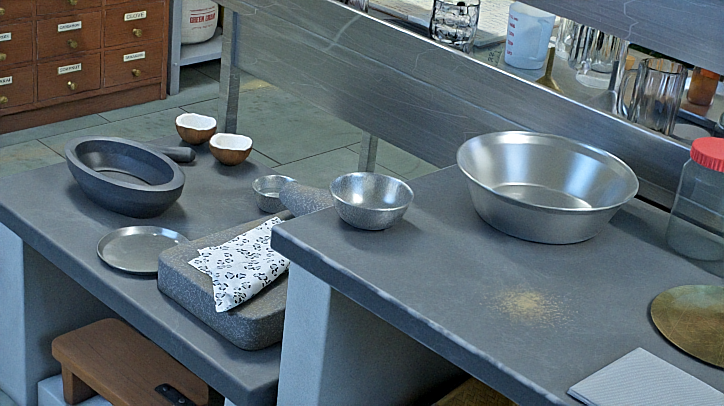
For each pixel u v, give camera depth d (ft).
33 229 7.226
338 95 7.897
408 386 6.323
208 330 6.405
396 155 13.059
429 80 7.106
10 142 12.265
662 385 4.578
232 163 8.228
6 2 11.804
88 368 7.716
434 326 4.850
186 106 13.672
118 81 13.189
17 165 11.801
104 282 6.754
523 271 5.338
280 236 5.442
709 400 4.520
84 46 12.679
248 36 8.431
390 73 7.330
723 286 5.418
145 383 7.637
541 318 4.983
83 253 7.001
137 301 6.589
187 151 8.229
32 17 12.083
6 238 7.817
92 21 12.624
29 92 12.415
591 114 6.313
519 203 5.417
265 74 8.399
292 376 5.871
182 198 7.786
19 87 12.304
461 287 5.146
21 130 12.563
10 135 12.420
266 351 6.284
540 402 4.519
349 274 5.159
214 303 6.333
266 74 8.391
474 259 5.390
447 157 7.314
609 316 5.060
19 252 7.729
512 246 5.547
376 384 6.091
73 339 7.996
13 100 12.315
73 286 8.150
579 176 6.088
